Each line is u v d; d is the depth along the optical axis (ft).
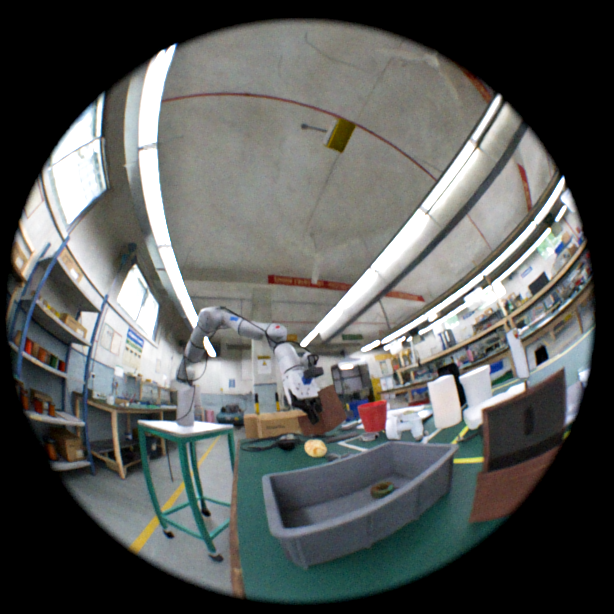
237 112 3.177
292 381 1.524
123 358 5.491
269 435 4.309
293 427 4.663
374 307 18.571
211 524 1.320
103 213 3.013
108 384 3.973
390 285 12.015
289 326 20.141
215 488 2.999
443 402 0.935
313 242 9.816
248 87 2.272
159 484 2.182
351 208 7.878
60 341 1.629
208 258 9.594
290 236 9.231
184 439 1.517
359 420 2.298
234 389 18.415
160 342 10.175
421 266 12.644
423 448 0.456
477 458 0.296
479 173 2.551
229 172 5.461
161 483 2.284
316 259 8.444
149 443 4.030
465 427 0.656
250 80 1.994
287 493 0.456
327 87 2.518
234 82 1.921
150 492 0.966
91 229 2.637
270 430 4.399
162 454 4.602
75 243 2.002
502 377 2.938
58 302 1.590
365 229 9.176
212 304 14.078
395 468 0.551
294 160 5.474
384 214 8.203
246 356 20.917
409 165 5.380
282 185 6.491
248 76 1.803
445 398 0.935
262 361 8.958
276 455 1.212
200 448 6.938
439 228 5.038
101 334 3.984
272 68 1.622
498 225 7.374
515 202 4.581
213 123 3.323
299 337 23.878
